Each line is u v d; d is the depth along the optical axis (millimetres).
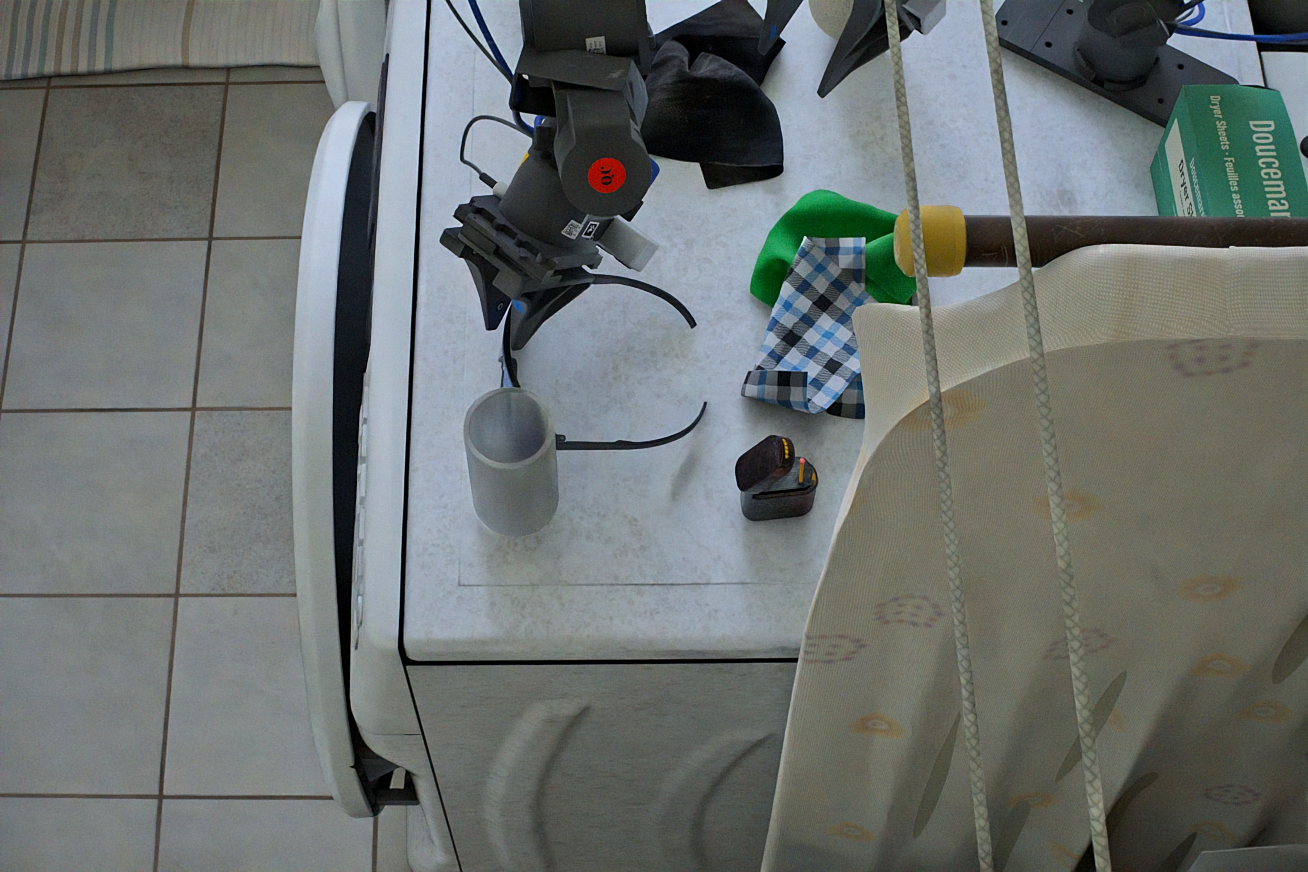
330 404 1578
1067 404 989
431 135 1572
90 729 2357
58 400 2547
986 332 966
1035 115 1588
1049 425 559
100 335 2589
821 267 1496
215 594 2437
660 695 1483
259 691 2382
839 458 1454
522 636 1392
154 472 2505
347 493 1615
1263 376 967
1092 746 525
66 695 2375
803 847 1562
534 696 1482
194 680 2386
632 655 1405
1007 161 589
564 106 1289
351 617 1565
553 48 1292
